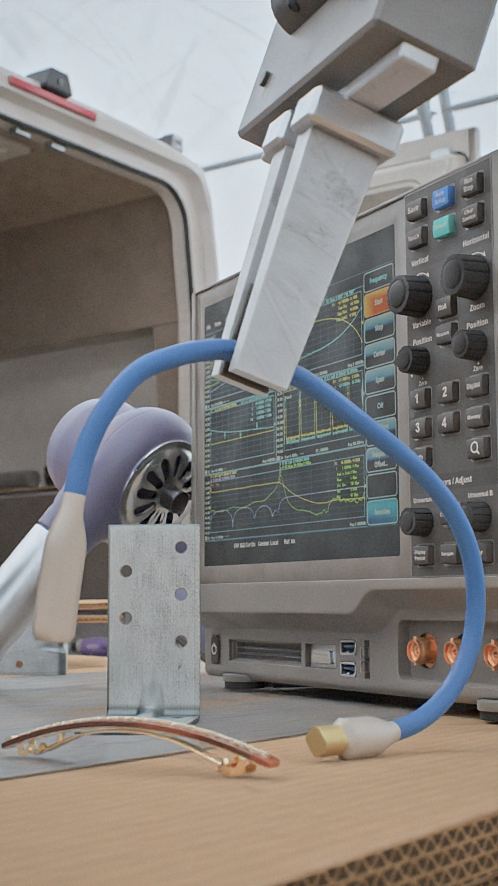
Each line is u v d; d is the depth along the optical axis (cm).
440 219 57.3
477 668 57.4
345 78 41.5
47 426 560.6
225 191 898.8
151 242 497.4
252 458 72.3
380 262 62.1
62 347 543.0
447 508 46.0
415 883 27.8
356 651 64.6
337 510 64.3
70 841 27.8
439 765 40.4
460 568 55.2
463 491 55.3
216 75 864.4
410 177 443.2
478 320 55.0
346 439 63.9
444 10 38.3
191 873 24.4
